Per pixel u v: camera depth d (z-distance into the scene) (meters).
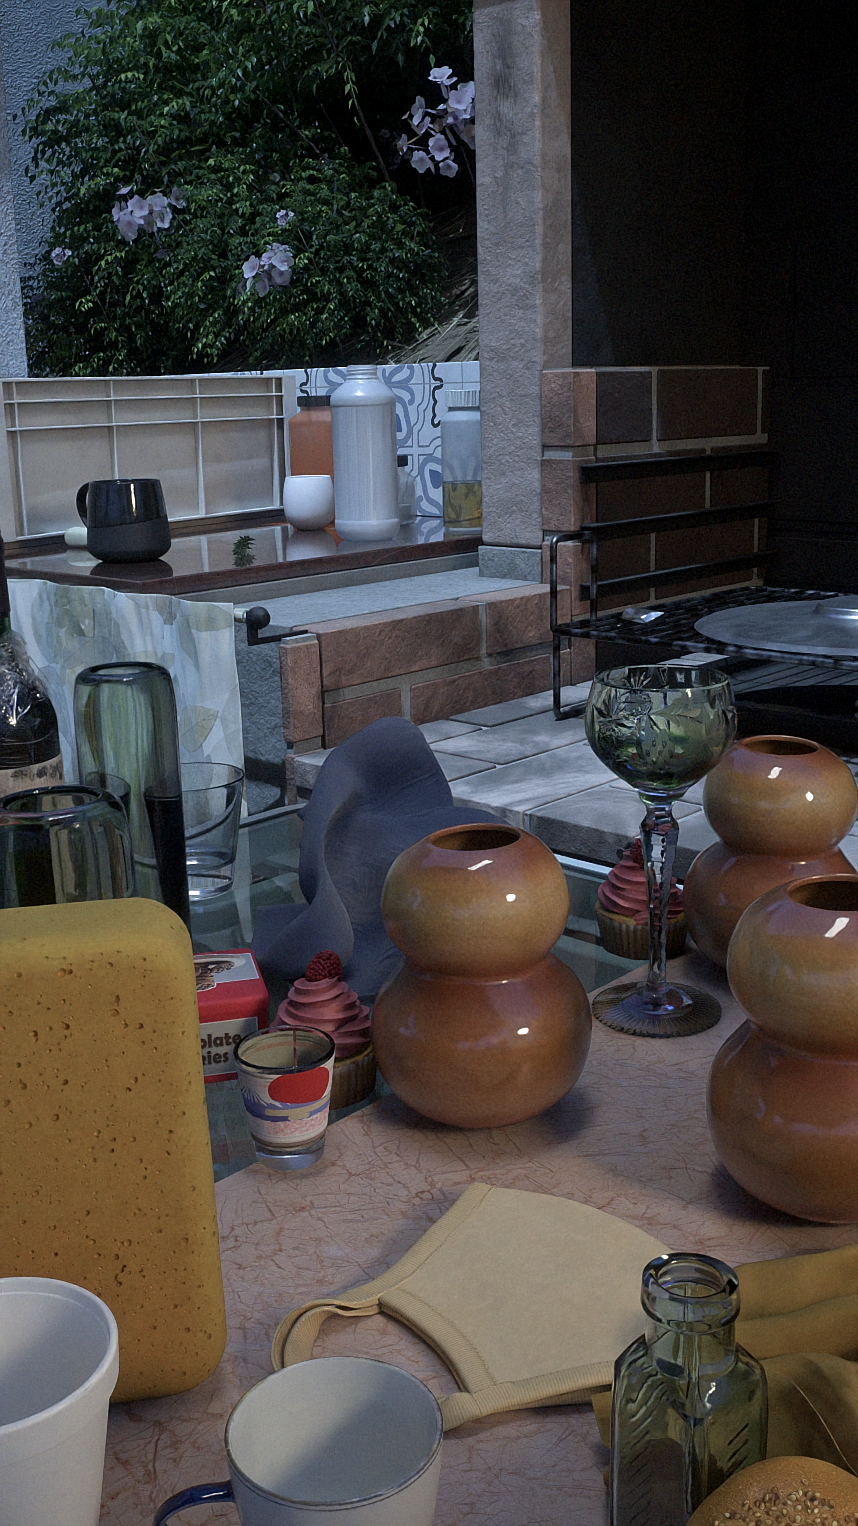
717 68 1.866
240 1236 0.651
